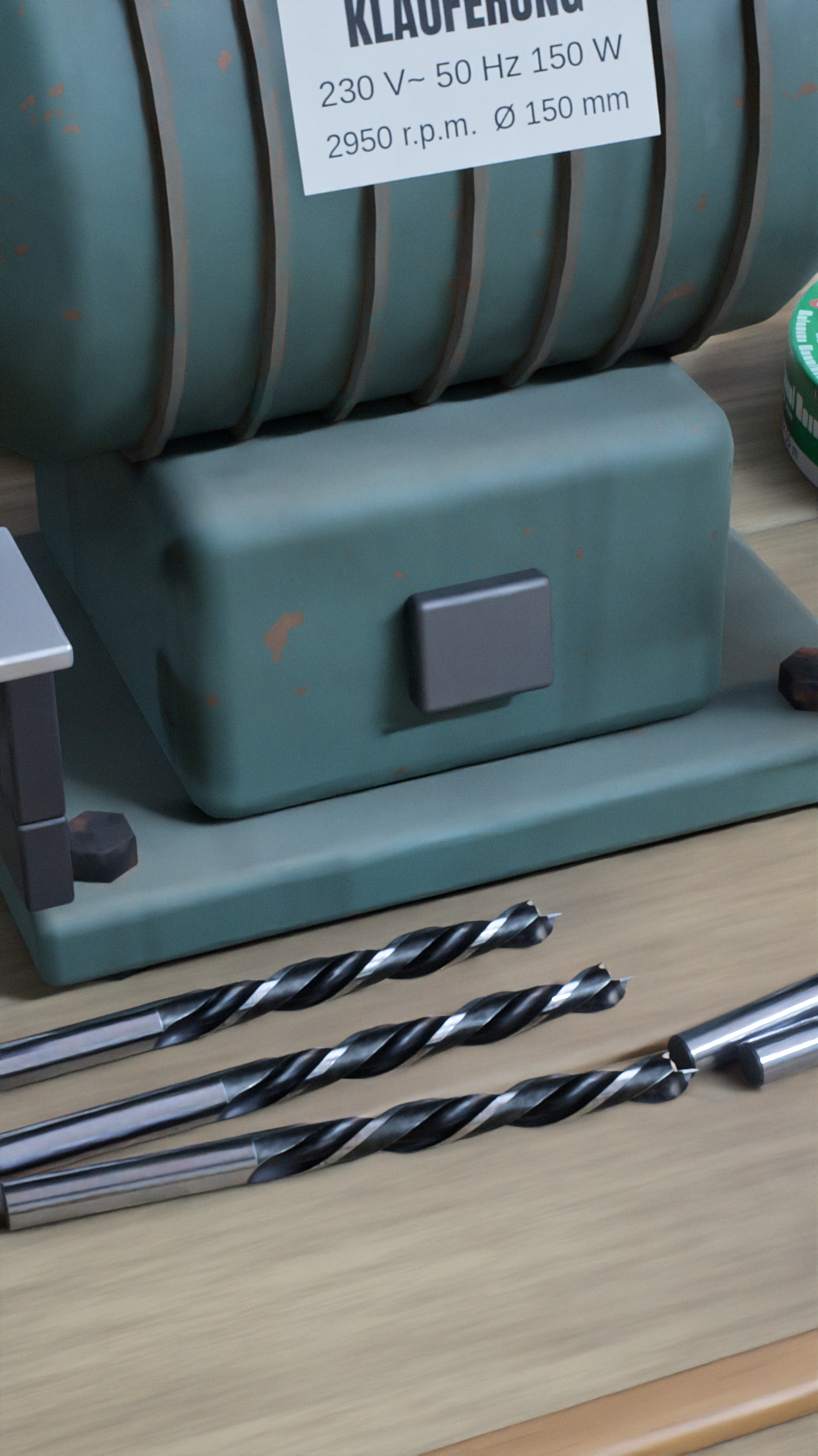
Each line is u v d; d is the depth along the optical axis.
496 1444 0.428
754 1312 0.457
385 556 0.505
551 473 0.510
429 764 0.534
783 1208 0.476
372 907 0.531
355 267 0.474
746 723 0.553
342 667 0.514
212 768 0.518
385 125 0.459
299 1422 0.440
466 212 0.475
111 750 0.549
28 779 0.454
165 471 0.505
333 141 0.457
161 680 0.525
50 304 0.461
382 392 0.511
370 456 0.506
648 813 0.542
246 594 0.499
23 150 0.449
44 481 0.586
